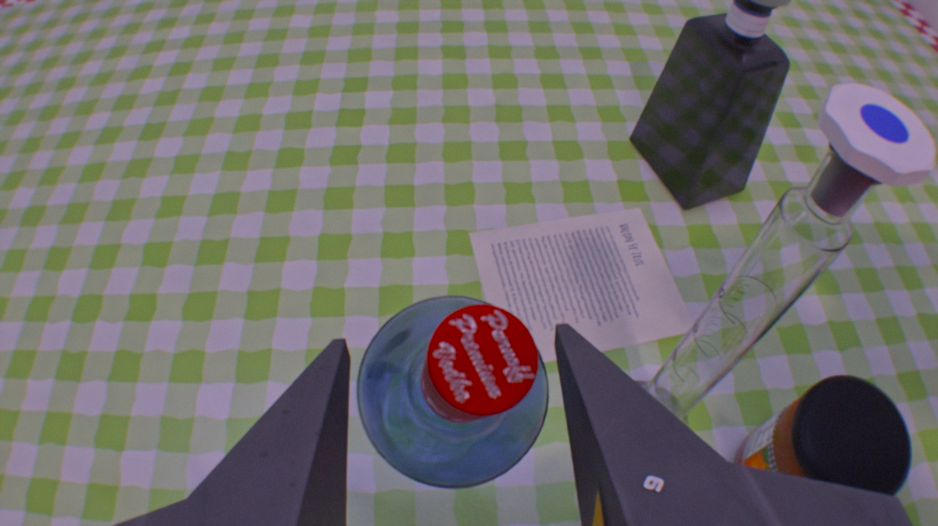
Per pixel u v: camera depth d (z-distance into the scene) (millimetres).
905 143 118
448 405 72
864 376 333
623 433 80
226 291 355
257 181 408
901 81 527
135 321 339
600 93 476
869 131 119
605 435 80
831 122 123
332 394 94
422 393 98
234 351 332
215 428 304
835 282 374
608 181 418
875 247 394
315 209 395
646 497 68
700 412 320
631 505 67
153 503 277
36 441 289
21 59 506
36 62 501
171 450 295
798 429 235
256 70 483
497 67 490
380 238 382
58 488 276
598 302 359
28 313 338
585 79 486
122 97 463
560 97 470
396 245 379
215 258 369
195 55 497
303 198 400
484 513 286
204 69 484
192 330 338
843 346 346
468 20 532
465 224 391
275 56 495
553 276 369
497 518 285
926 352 344
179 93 465
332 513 85
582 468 90
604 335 346
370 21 528
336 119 447
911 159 115
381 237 383
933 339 349
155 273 360
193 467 291
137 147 427
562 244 384
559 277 369
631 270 373
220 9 543
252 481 73
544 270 371
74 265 361
